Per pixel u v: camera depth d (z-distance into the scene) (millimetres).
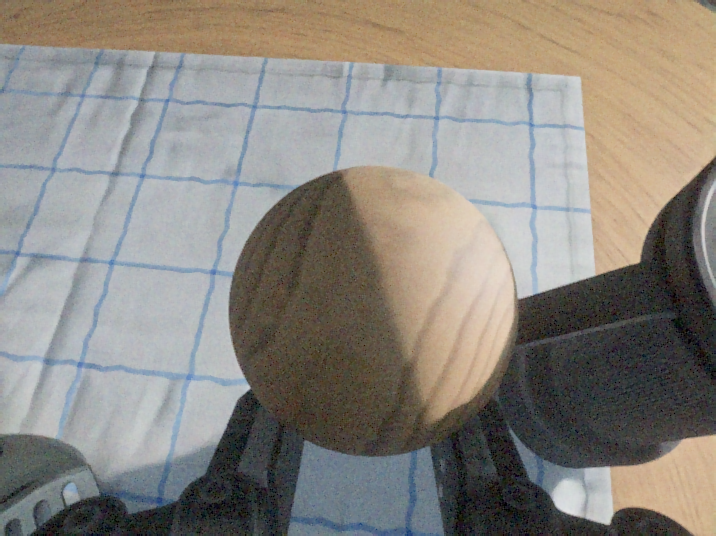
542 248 235
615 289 92
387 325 69
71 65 290
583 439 157
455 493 86
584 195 245
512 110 267
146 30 300
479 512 75
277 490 87
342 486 197
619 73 276
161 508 82
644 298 88
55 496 195
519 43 287
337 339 69
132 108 276
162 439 206
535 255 234
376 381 70
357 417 73
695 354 86
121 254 240
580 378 142
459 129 263
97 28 302
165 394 213
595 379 133
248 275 79
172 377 216
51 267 238
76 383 216
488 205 245
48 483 199
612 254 234
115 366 219
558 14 295
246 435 99
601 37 287
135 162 261
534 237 237
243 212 248
